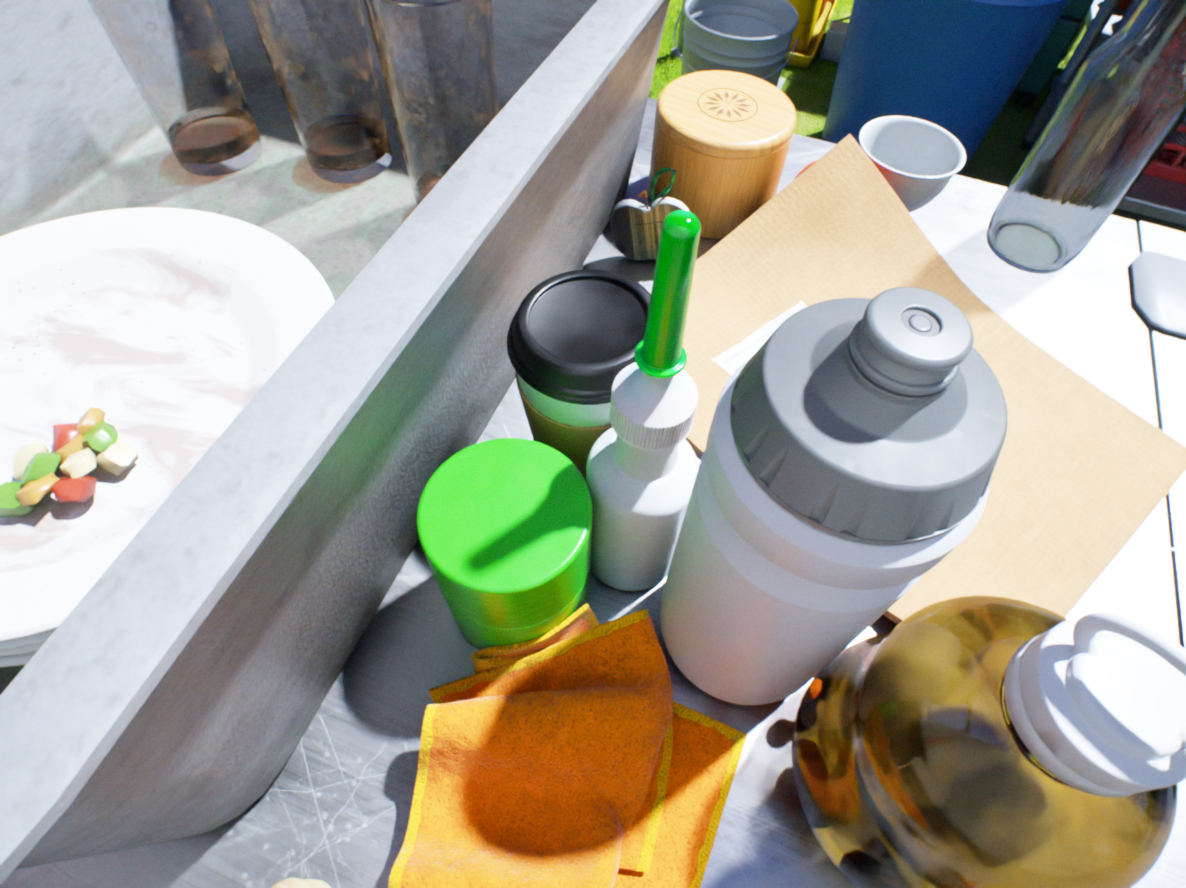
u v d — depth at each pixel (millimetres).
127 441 315
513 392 384
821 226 427
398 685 293
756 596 196
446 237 195
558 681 286
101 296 364
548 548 241
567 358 262
